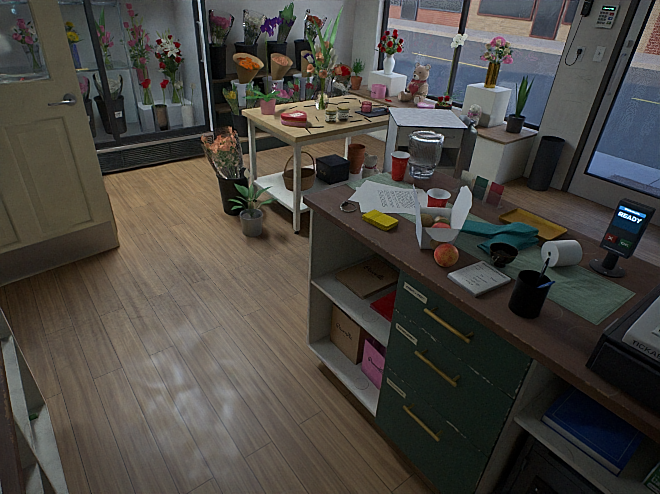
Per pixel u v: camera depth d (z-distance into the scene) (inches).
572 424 44.68
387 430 67.31
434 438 55.28
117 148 152.66
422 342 54.07
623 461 41.42
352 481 65.12
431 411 56.80
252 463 66.80
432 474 60.95
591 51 141.05
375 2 207.19
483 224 58.76
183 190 147.70
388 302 69.17
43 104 90.63
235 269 110.00
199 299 99.38
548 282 41.33
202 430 71.19
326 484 64.56
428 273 49.50
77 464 65.43
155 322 92.30
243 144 176.76
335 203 63.67
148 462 66.19
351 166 144.68
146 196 142.60
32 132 91.47
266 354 85.99
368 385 75.30
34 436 64.43
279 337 90.17
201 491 62.87
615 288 48.59
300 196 120.04
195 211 135.31
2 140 88.27
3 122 87.14
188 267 109.81
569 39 145.16
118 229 124.03
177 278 105.72
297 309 97.96
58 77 90.49
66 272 105.75
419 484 65.19
